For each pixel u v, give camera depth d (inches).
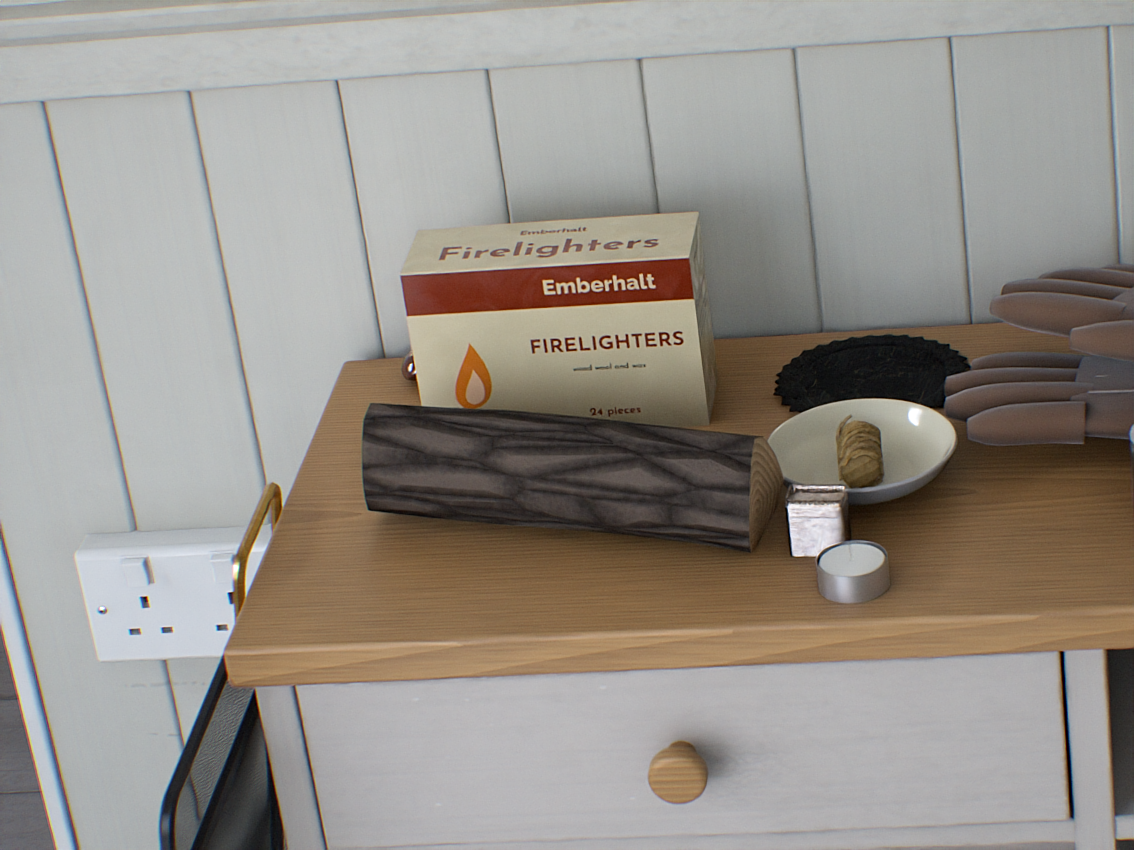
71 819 87.73
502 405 73.97
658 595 67.07
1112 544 66.90
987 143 75.67
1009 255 77.00
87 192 78.40
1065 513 68.28
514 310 72.77
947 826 68.17
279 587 69.14
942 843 68.39
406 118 76.68
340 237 78.37
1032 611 64.90
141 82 76.64
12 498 82.82
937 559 67.14
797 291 77.96
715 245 77.57
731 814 68.23
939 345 75.89
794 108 75.69
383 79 76.25
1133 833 67.83
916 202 76.55
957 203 76.48
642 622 66.16
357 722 67.96
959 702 66.37
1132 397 69.54
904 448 71.09
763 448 68.10
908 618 65.21
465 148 76.93
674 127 76.19
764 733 67.16
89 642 84.74
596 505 68.17
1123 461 70.05
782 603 66.23
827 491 67.69
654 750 67.62
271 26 75.61
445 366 73.62
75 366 80.77
